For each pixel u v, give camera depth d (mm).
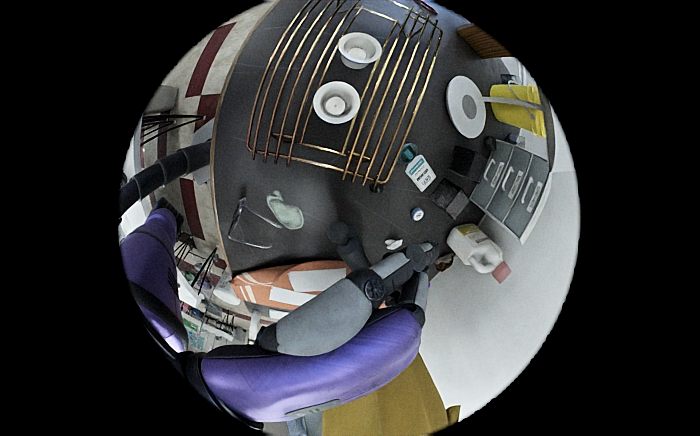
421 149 303
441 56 152
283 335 62
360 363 53
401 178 341
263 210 330
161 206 145
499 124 254
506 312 256
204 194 1033
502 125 255
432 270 643
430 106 241
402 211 398
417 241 484
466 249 395
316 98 173
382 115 252
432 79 199
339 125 255
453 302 541
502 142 262
